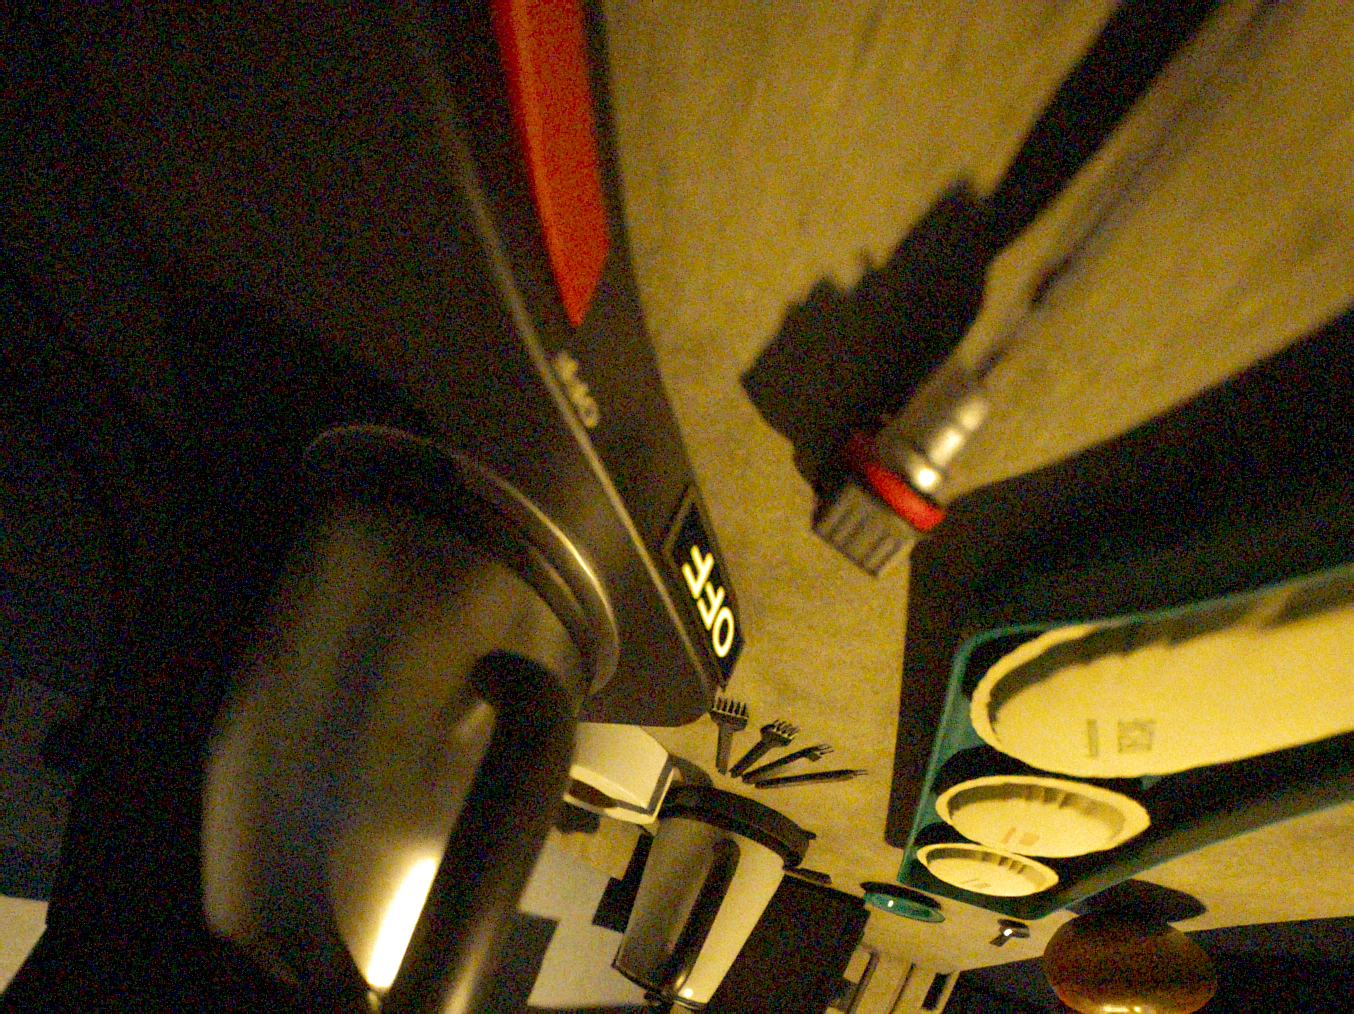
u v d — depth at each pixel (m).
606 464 0.078
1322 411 0.063
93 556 0.174
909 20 0.051
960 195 0.055
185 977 0.152
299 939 0.111
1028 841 0.167
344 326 0.064
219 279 0.067
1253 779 0.108
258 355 0.075
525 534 0.102
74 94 0.088
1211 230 0.055
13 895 0.208
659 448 0.086
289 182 0.054
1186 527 0.068
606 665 0.157
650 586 0.109
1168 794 0.127
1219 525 0.066
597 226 0.056
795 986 0.529
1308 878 0.142
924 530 0.074
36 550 0.163
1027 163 0.053
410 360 0.066
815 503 0.091
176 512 0.119
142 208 0.065
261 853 0.101
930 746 0.177
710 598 0.124
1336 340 0.059
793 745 0.237
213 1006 0.144
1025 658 0.099
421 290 0.056
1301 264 0.056
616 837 0.674
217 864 0.106
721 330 0.072
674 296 0.070
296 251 0.059
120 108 0.058
